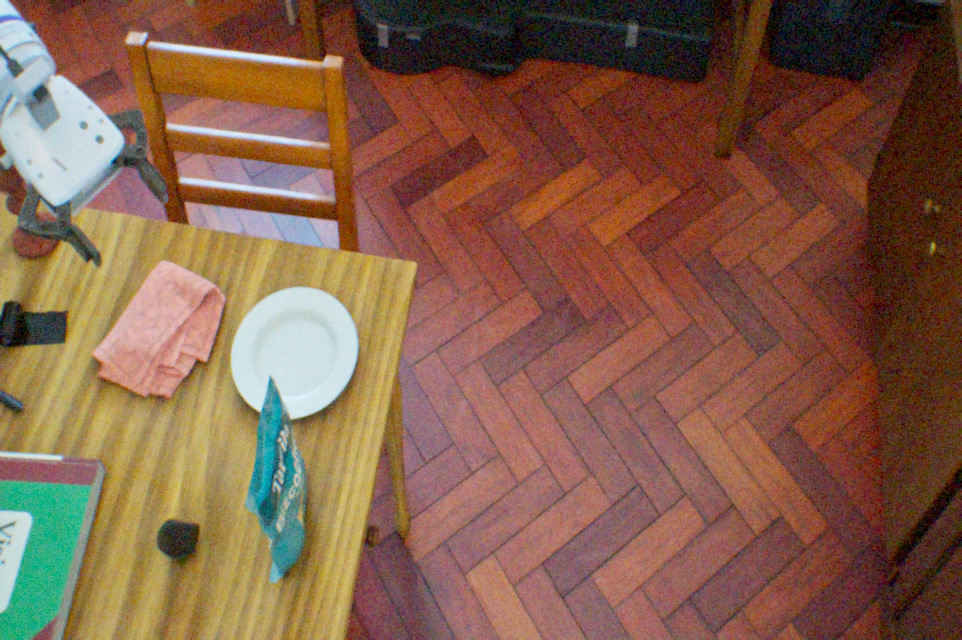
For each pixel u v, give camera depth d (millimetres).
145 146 1070
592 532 2081
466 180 2568
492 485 2131
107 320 1435
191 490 1303
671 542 2073
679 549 2066
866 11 2603
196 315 1419
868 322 2367
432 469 2148
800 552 2068
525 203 2532
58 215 1018
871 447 2196
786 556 2063
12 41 1017
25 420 1351
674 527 2090
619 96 2734
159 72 1560
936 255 1931
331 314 1430
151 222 1528
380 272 1489
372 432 1351
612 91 2745
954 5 2008
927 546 1705
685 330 2344
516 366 2284
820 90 2762
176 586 1237
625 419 2219
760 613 2000
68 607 1218
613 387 2261
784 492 2136
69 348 1410
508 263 2434
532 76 2767
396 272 1489
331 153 1613
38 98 981
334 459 1330
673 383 2270
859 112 2722
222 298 1438
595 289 2400
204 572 1247
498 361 2290
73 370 1392
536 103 2714
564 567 2041
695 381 2274
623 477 2147
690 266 2441
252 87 1556
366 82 2742
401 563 2038
